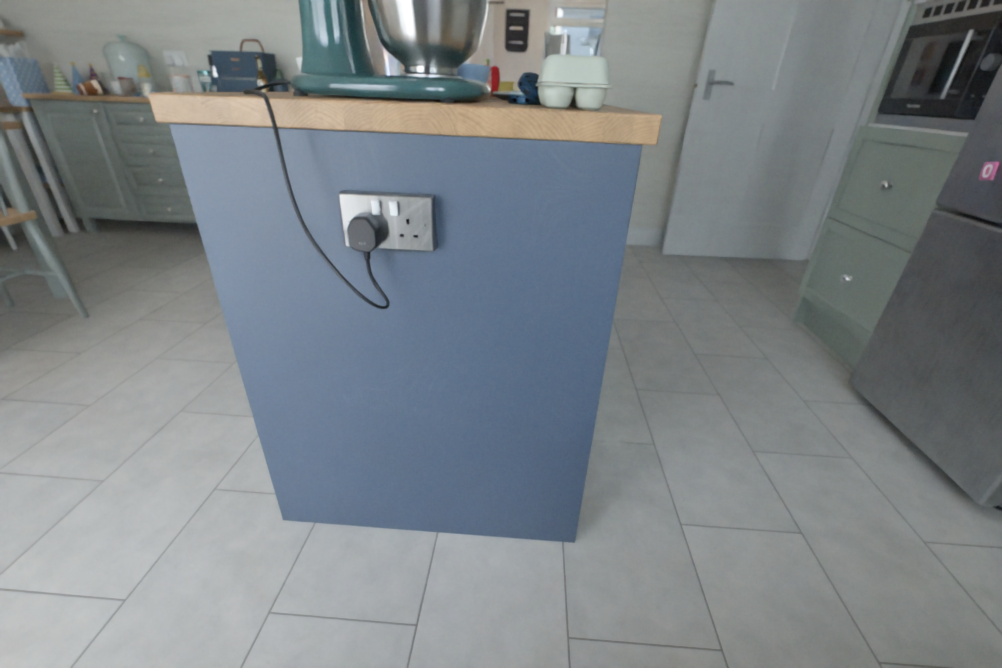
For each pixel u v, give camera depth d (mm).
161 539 1059
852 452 1418
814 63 2561
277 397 932
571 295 786
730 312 2316
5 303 2095
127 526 1086
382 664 849
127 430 1378
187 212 2947
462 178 703
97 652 847
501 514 1060
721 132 2740
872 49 2514
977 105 1345
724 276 2785
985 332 1200
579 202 709
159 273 2479
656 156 3023
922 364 1384
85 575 976
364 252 725
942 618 965
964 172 1284
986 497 1175
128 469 1243
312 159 702
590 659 870
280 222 753
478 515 1067
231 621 906
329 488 1053
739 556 1079
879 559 1086
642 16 2661
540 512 1050
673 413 1558
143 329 1928
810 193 2903
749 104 2653
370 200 702
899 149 1630
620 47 2742
